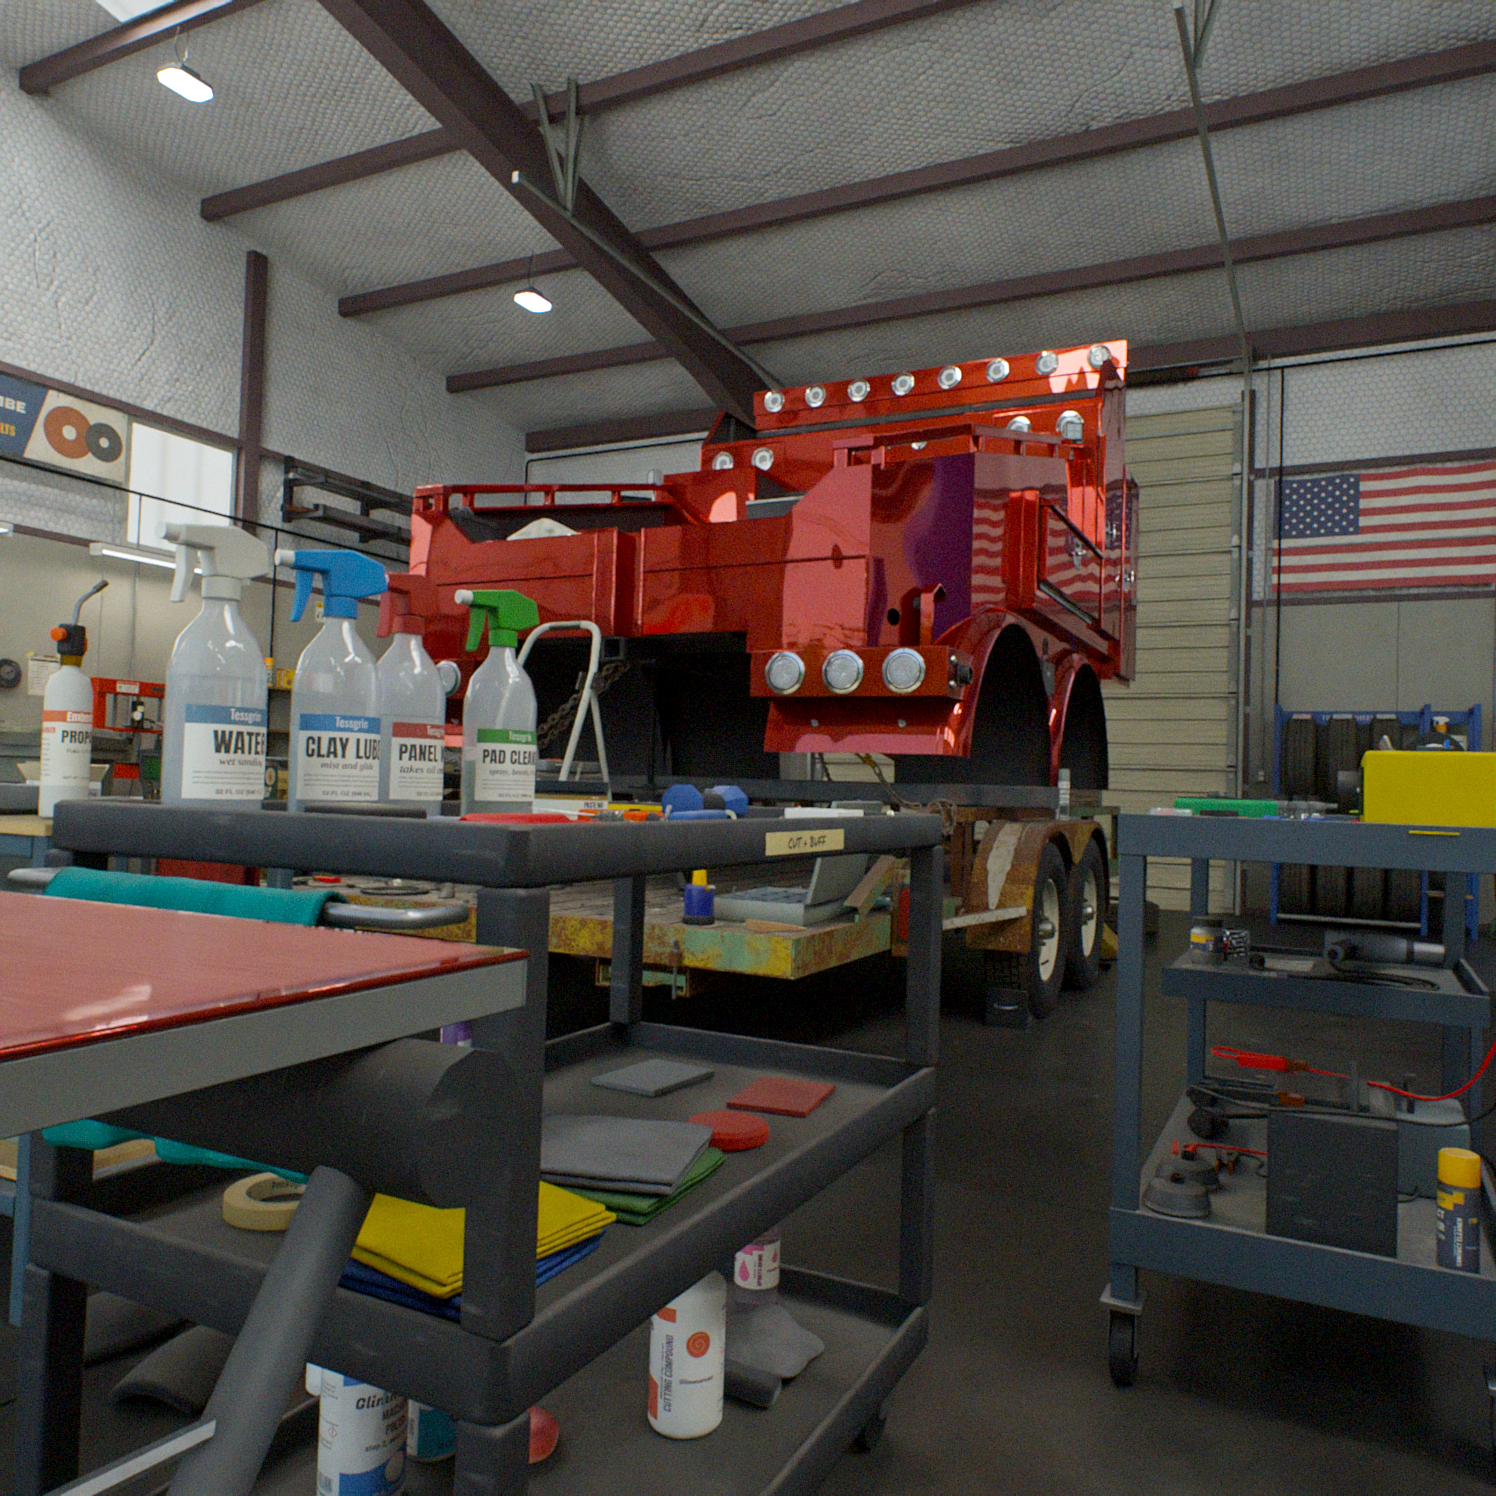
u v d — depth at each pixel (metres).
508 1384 0.794
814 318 9.670
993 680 4.609
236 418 9.345
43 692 7.897
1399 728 8.125
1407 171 7.325
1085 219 8.105
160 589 8.668
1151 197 7.805
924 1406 1.678
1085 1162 2.819
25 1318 1.020
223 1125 0.446
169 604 8.736
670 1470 1.268
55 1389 1.016
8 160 7.728
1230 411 9.168
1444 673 8.535
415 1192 0.408
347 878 4.339
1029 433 4.578
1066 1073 3.715
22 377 7.830
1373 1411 1.703
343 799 1.150
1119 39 6.549
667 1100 1.548
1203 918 2.341
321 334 10.106
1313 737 8.326
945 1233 2.337
